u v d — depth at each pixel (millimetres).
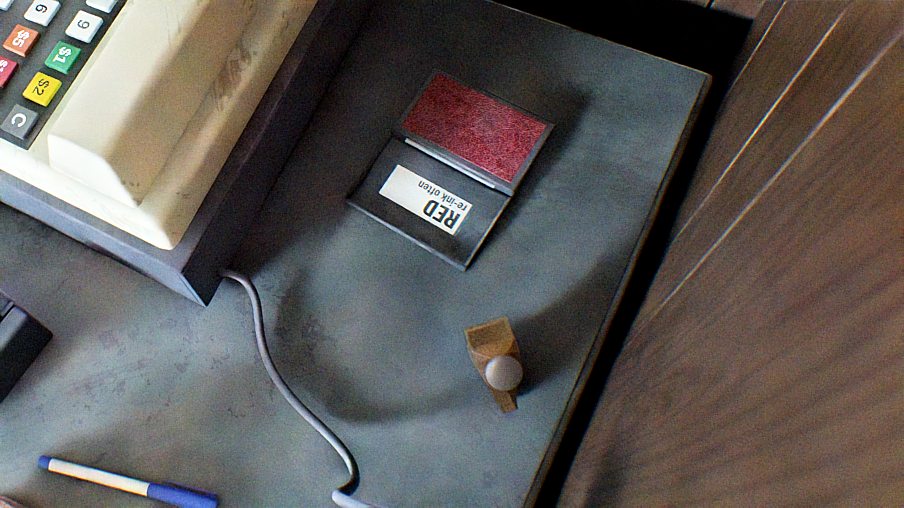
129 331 700
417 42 764
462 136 700
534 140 684
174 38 550
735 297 320
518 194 680
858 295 193
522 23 750
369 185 710
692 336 370
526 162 679
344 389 641
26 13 680
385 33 776
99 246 701
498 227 671
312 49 683
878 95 249
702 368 322
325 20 686
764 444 212
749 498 205
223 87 612
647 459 346
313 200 717
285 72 669
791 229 282
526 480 585
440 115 713
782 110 397
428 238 678
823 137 294
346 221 702
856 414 165
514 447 596
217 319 688
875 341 172
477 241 668
